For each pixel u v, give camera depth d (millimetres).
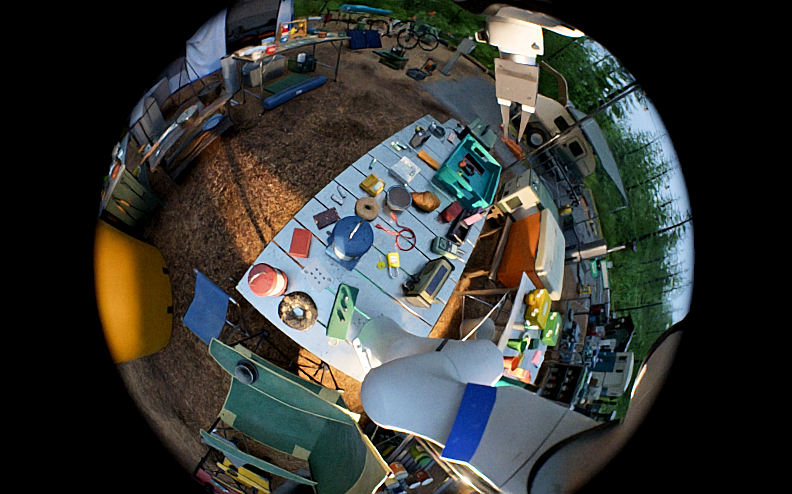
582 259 1464
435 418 141
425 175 748
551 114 2432
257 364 462
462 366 217
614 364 1926
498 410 112
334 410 511
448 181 741
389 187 669
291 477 303
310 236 511
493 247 1439
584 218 5097
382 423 165
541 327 736
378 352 384
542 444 56
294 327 436
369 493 228
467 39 1660
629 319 4095
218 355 391
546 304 776
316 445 561
